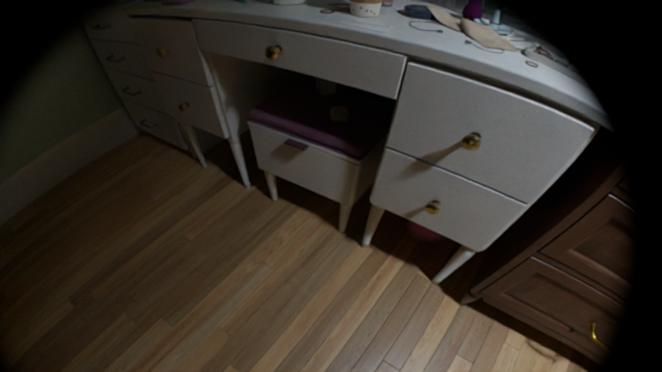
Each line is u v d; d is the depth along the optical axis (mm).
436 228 701
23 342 863
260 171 1307
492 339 840
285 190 1232
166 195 1240
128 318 918
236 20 552
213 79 780
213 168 1329
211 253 1057
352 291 953
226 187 1254
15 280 1008
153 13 659
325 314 910
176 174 1315
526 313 719
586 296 550
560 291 595
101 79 1220
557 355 792
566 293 588
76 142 1291
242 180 1276
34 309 937
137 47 888
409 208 704
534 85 350
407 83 467
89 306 944
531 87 355
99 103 1282
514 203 517
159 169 1342
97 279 1006
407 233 1082
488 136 453
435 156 548
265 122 817
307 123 769
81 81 1153
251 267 1018
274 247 1064
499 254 742
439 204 633
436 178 587
